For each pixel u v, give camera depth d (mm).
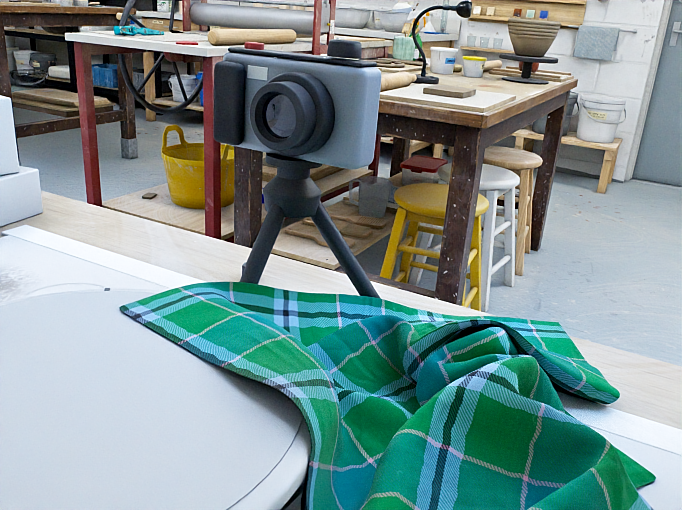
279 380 276
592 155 4341
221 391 282
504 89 2116
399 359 383
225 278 508
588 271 2741
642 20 3955
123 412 263
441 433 289
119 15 2486
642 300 2490
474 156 1630
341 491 285
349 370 378
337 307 434
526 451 285
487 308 2307
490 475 282
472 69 2425
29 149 4093
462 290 1814
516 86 2234
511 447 285
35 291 458
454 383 300
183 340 318
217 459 240
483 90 2045
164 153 2515
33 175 602
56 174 3594
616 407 374
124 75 2513
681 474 316
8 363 290
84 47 2196
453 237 1726
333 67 374
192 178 2394
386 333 392
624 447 334
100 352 305
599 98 3949
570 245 3042
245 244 2086
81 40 2135
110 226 601
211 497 222
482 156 1670
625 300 2480
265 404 275
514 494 278
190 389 281
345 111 376
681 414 371
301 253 2024
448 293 1785
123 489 222
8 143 574
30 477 224
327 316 428
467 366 331
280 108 370
